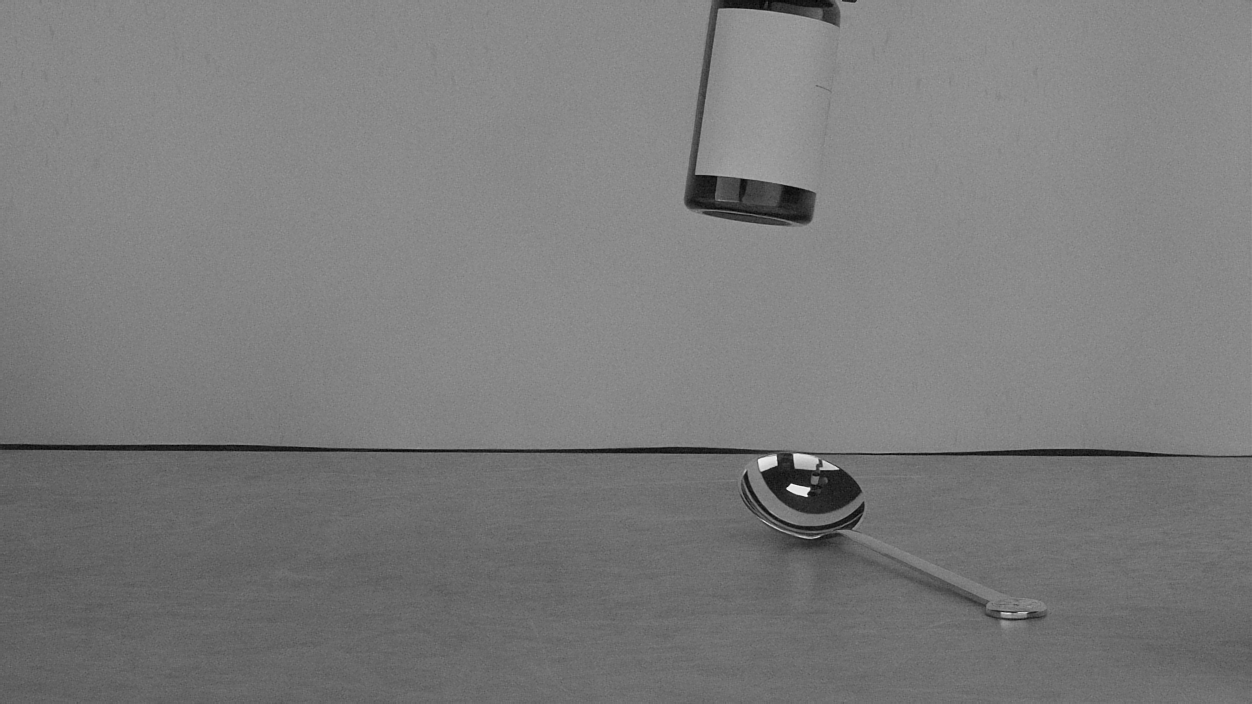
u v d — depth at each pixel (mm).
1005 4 1305
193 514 1230
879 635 996
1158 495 1218
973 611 1026
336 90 1357
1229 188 1288
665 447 1487
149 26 1375
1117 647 971
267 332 1381
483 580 1093
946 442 1326
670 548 1140
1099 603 1033
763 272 1333
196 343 1390
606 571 1103
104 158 1385
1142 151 1299
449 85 1347
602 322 1351
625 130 1341
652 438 1357
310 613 1048
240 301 1383
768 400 1339
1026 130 1311
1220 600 1033
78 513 1238
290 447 1525
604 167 1343
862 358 1324
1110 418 1320
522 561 1124
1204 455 1435
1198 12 1282
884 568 1096
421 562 1127
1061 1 1304
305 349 1376
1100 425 1322
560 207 1346
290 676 961
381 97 1352
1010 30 1306
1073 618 1012
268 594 1080
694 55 1333
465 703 923
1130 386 1314
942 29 1306
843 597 1052
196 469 1331
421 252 1357
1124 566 1089
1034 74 1309
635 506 1223
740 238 1336
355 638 1010
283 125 1366
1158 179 1297
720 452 1481
